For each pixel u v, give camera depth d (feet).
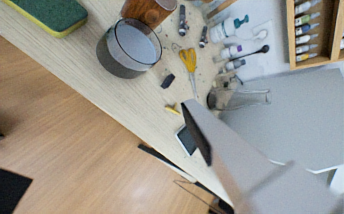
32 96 2.123
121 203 3.170
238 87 2.345
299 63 1.703
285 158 1.061
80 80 0.702
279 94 1.683
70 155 2.470
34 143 2.136
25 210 2.061
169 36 1.188
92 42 0.744
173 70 1.223
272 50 1.855
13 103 1.982
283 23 1.595
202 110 0.179
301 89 1.565
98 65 0.765
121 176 3.175
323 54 1.604
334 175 1.191
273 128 1.334
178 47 1.277
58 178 2.345
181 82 1.305
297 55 1.763
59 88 2.364
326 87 1.411
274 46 1.804
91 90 0.738
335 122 1.089
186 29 1.370
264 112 1.566
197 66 1.514
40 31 0.594
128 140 3.311
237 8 1.701
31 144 2.112
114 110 0.830
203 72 1.609
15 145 1.993
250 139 1.365
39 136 2.177
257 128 1.432
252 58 2.113
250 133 1.425
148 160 3.745
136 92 0.943
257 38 1.784
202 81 1.590
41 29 0.596
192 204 5.263
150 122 1.030
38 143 2.169
